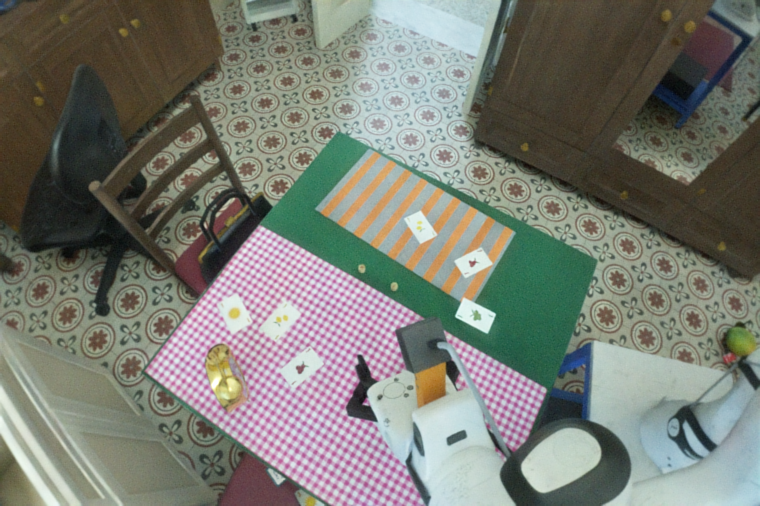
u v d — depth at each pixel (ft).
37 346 3.460
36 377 2.971
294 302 3.142
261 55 7.930
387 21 8.616
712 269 6.303
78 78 3.607
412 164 6.897
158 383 2.809
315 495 2.559
